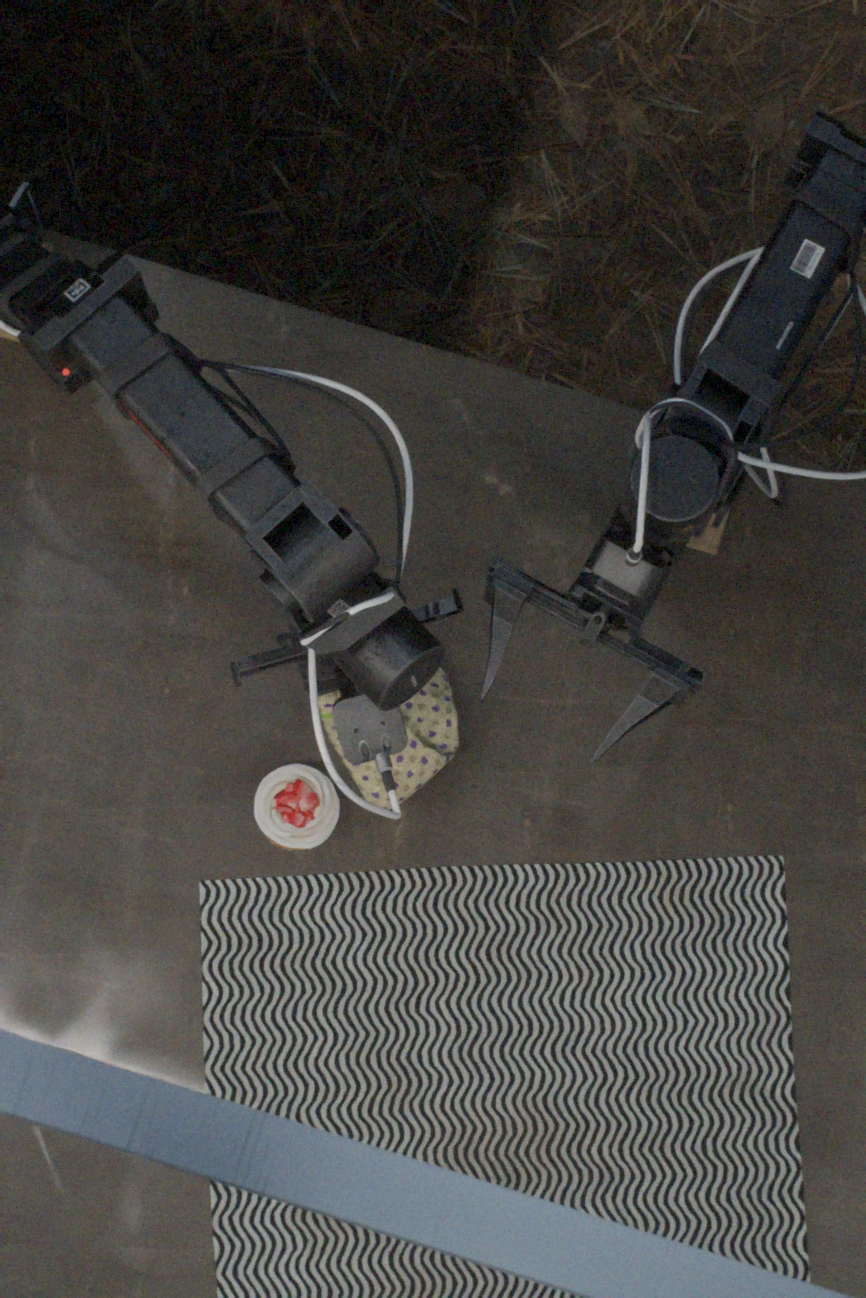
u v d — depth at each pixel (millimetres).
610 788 2598
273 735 2603
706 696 2609
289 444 2639
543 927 2579
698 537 2514
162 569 2623
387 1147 2553
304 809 2549
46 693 2608
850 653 2615
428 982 2572
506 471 2636
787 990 2572
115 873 2586
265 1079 2560
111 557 2625
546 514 2631
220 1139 1489
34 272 2375
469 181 3458
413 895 2583
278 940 2577
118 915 2581
